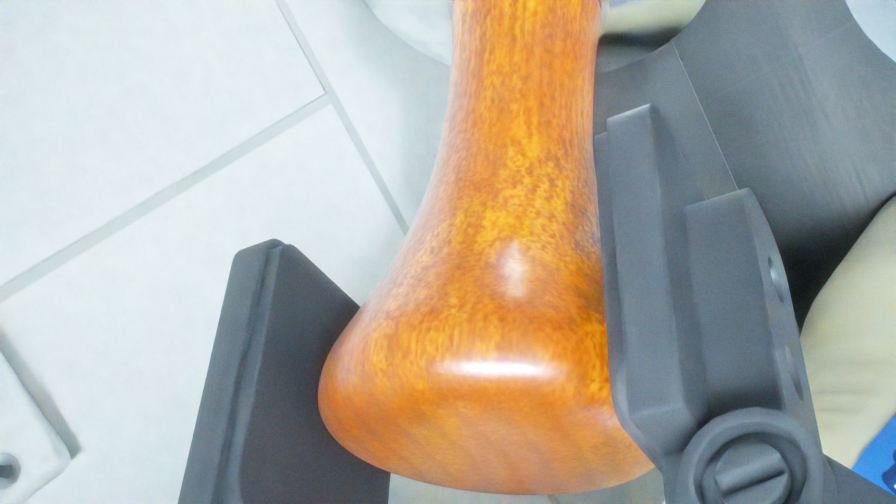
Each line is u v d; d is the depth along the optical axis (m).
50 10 0.180
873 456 0.166
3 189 0.171
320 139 0.215
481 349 0.102
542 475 0.119
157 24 0.193
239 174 0.201
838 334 0.207
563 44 0.137
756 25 0.256
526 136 0.127
